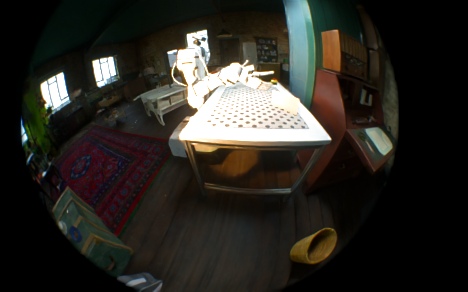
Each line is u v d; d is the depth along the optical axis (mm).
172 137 1203
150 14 2965
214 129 592
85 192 699
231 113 726
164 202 864
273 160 1172
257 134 507
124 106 4176
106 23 2001
